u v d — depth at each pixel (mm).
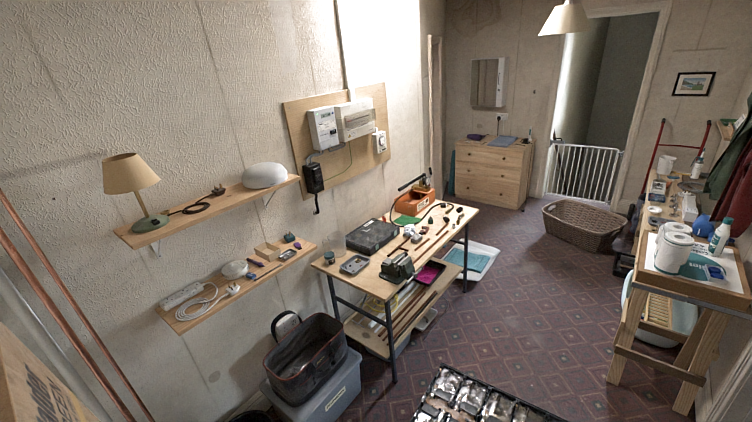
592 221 3535
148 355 1462
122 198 1260
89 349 1282
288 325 2053
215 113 1462
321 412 1838
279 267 1644
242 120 1566
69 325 1148
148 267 1384
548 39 3667
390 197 2694
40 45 1010
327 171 2053
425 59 2827
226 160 1547
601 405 1945
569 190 7200
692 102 3158
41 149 1060
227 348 1778
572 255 3261
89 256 1219
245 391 1941
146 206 1329
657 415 1869
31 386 740
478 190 4391
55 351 1134
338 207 2228
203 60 1377
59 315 1120
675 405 1867
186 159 1409
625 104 6838
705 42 2949
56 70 1048
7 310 1080
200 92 1395
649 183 2774
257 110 1615
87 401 1212
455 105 4663
